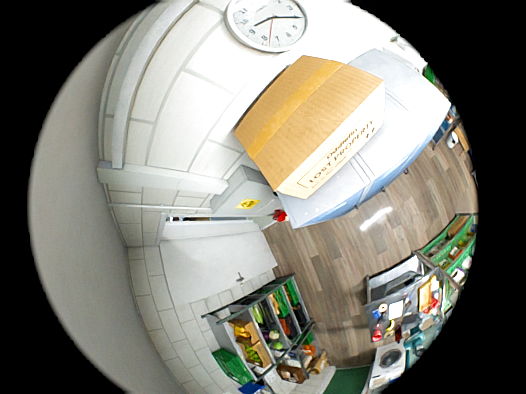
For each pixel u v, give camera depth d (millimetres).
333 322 1534
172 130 404
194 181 652
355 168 317
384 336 428
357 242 1555
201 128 454
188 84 277
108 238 491
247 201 933
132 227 843
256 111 339
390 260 1134
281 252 2485
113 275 453
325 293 1781
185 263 1447
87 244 213
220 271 1696
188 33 113
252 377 673
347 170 336
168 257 1342
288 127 265
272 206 1219
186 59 195
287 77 259
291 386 873
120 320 283
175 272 1293
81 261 147
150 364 253
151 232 1059
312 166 267
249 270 2016
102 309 169
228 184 813
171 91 271
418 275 565
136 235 984
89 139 166
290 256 2343
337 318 1509
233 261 1937
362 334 1060
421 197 829
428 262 437
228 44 190
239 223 2700
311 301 1927
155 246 1403
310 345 1526
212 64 243
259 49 211
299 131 246
